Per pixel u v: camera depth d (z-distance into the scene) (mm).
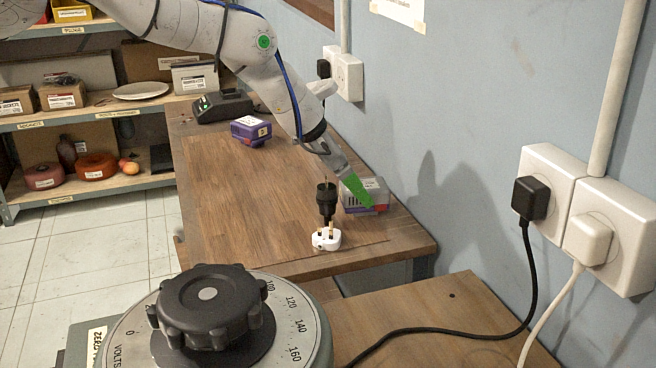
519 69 655
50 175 2616
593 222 510
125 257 2325
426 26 860
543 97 622
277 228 979
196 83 2618
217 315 444
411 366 656
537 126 641
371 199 966
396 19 959
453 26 783
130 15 656
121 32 2803
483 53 722
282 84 802
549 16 591
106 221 2599
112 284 2161
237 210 1042
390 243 929
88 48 2789
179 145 1339
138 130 3056
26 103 2423
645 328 535
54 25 2271
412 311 744
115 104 2538
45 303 2069
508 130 697
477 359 663
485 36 711
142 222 2580
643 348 541
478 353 672
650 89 483
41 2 566
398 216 1007
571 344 648
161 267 2253
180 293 473
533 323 715
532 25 619
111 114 2504
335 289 1611
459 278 805
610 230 500
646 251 485
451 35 792
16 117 2420
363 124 1217
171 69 2593
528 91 646
